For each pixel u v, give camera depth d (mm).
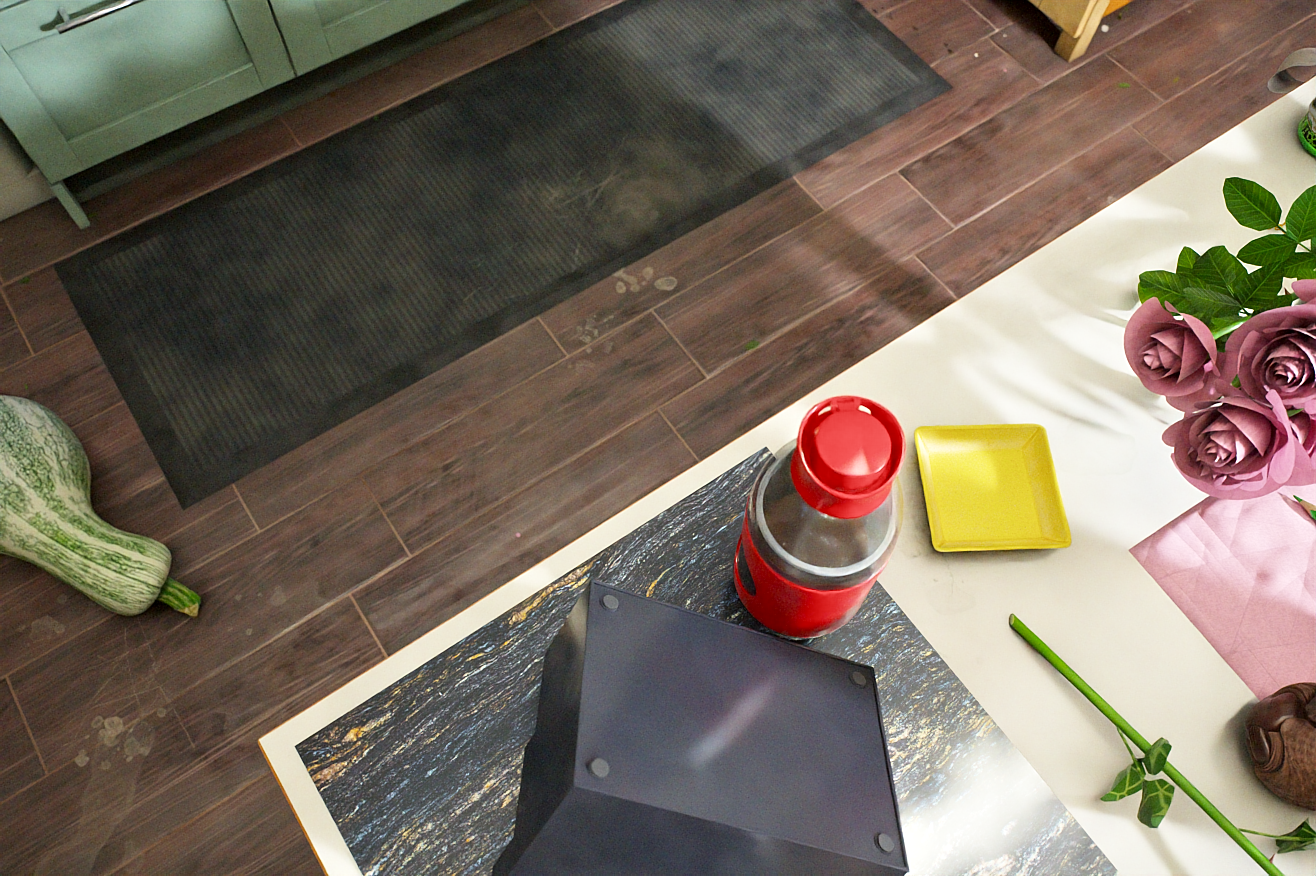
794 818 495
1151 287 679
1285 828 578
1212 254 610
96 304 1759
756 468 671
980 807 578
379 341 1738
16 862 1361
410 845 562
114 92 1685
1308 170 801
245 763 1426
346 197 1877
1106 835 574
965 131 1996
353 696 599
